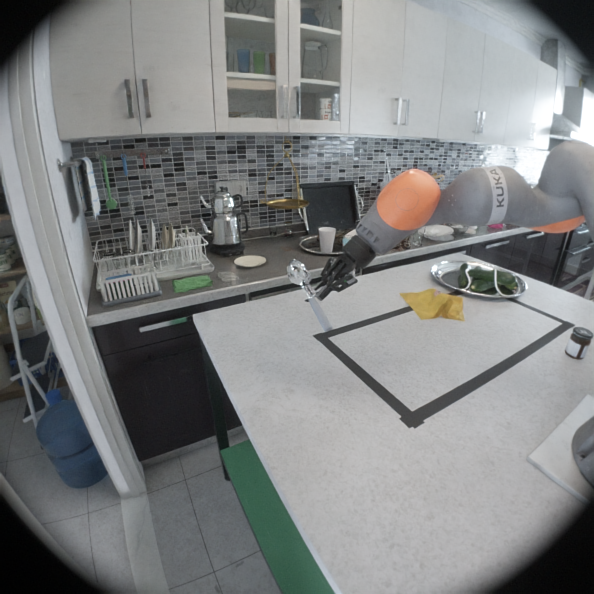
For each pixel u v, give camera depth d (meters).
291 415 0.690
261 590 1.006
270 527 1.029
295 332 0.994
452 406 0.705
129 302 1.143
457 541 0.436
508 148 2.855
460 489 0.519
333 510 0.496
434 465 0.568
